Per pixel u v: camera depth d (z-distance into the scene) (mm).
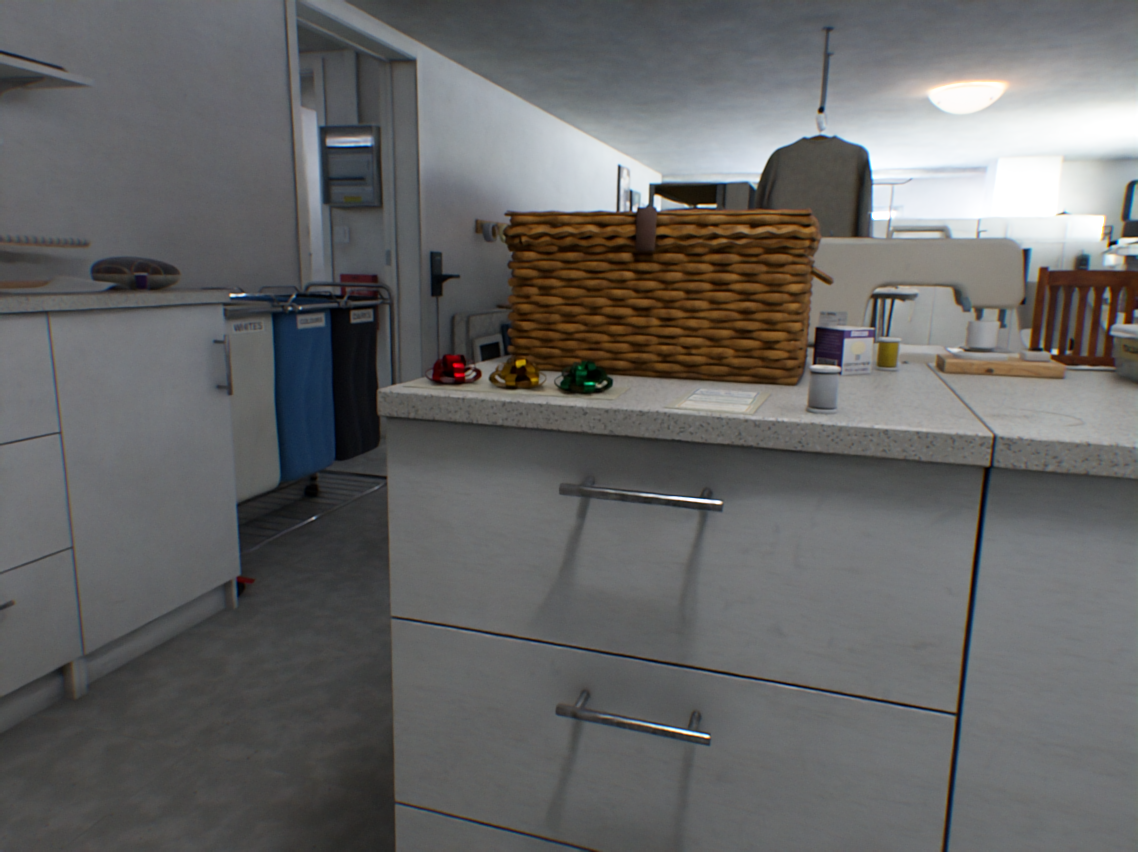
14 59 1881
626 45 3994
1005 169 7875
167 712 1780
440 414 846
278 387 2614
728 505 782
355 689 1879
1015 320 6748
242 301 2543
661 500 757
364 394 3035
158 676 1930
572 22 3633
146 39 2484
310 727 1727
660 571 817
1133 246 6007
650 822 872
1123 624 695
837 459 743
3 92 2041
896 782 781
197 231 2725
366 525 3035
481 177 4822
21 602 1668
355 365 2968
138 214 2496
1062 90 4934
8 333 1597
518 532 859
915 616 747
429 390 864
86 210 2327
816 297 1520
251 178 2952
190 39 2644
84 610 1809
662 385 929
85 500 1788
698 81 4743
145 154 2506
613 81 4773
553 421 808
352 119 4224
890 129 6310
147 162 2515
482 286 4952
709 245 938
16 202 2135
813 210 3933
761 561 782
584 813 896
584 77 4684
